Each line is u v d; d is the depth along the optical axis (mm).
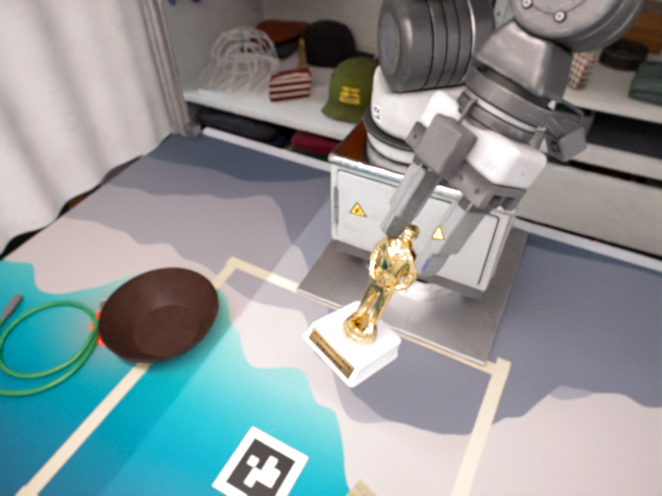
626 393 694
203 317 784
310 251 902
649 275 852
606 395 692
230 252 902
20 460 635
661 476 613
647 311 797
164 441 652
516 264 860
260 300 821
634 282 841
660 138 1111
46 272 870
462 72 596
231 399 694
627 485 606
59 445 649
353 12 1679
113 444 649
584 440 647
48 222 959
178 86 1112
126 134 1077
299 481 614
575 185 1126
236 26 1705
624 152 1045
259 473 621
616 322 782
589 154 1066
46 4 840
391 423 666
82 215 980
